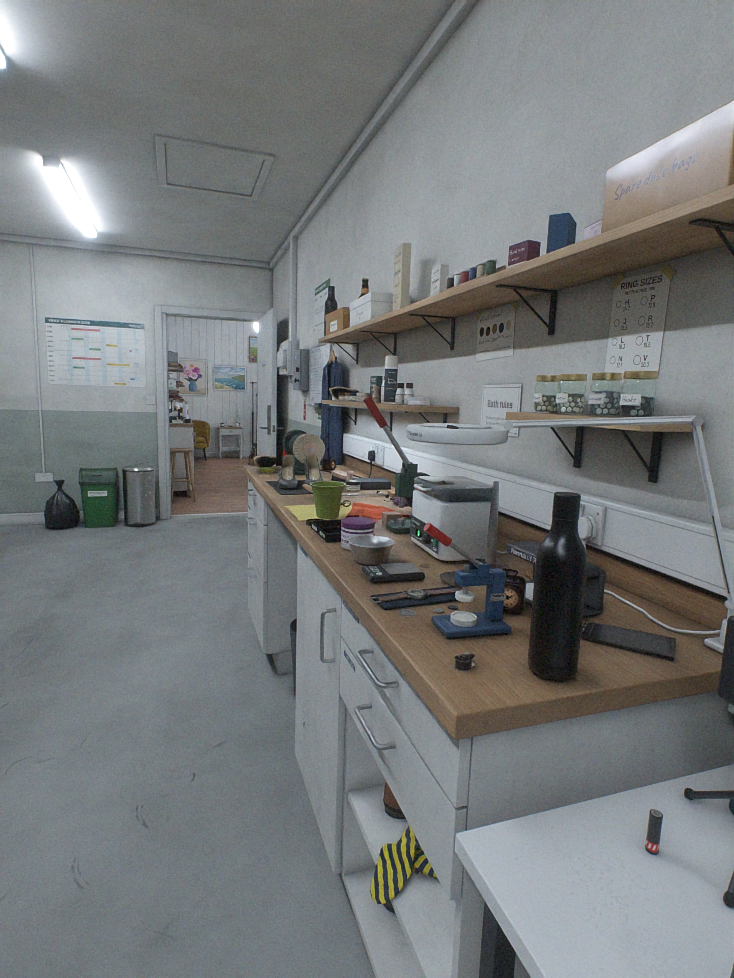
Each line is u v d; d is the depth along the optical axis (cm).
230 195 362.1
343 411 325.5
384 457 249.4
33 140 293.8
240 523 548.7
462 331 187.6
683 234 91.3
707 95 100.0
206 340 1055.9
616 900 57.6
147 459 544.3
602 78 124.3
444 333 200.3
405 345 234.9
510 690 75.8
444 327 200.2
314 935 132.8
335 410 317.9
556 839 65.4
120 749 199.0
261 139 284.3
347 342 293.3
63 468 521.8
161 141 286.6
